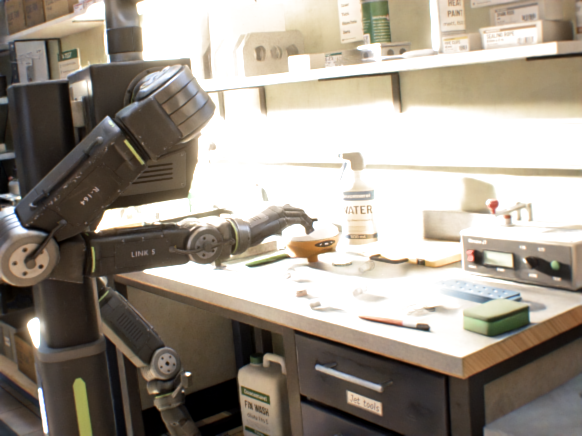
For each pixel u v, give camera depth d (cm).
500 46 145.6
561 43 127.5
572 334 134.2
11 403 338.0
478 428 118.8
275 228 131.5
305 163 228.5
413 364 126.9
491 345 116.8
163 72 111.5
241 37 207.3
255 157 241.5
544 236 142.8
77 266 115.3
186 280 176.9
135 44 130.0
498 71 169.8
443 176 187.0
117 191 112.9
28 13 327.5
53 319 122.2
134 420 221.2
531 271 142.9
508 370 123.4
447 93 182.2
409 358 121.1
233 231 129.0
